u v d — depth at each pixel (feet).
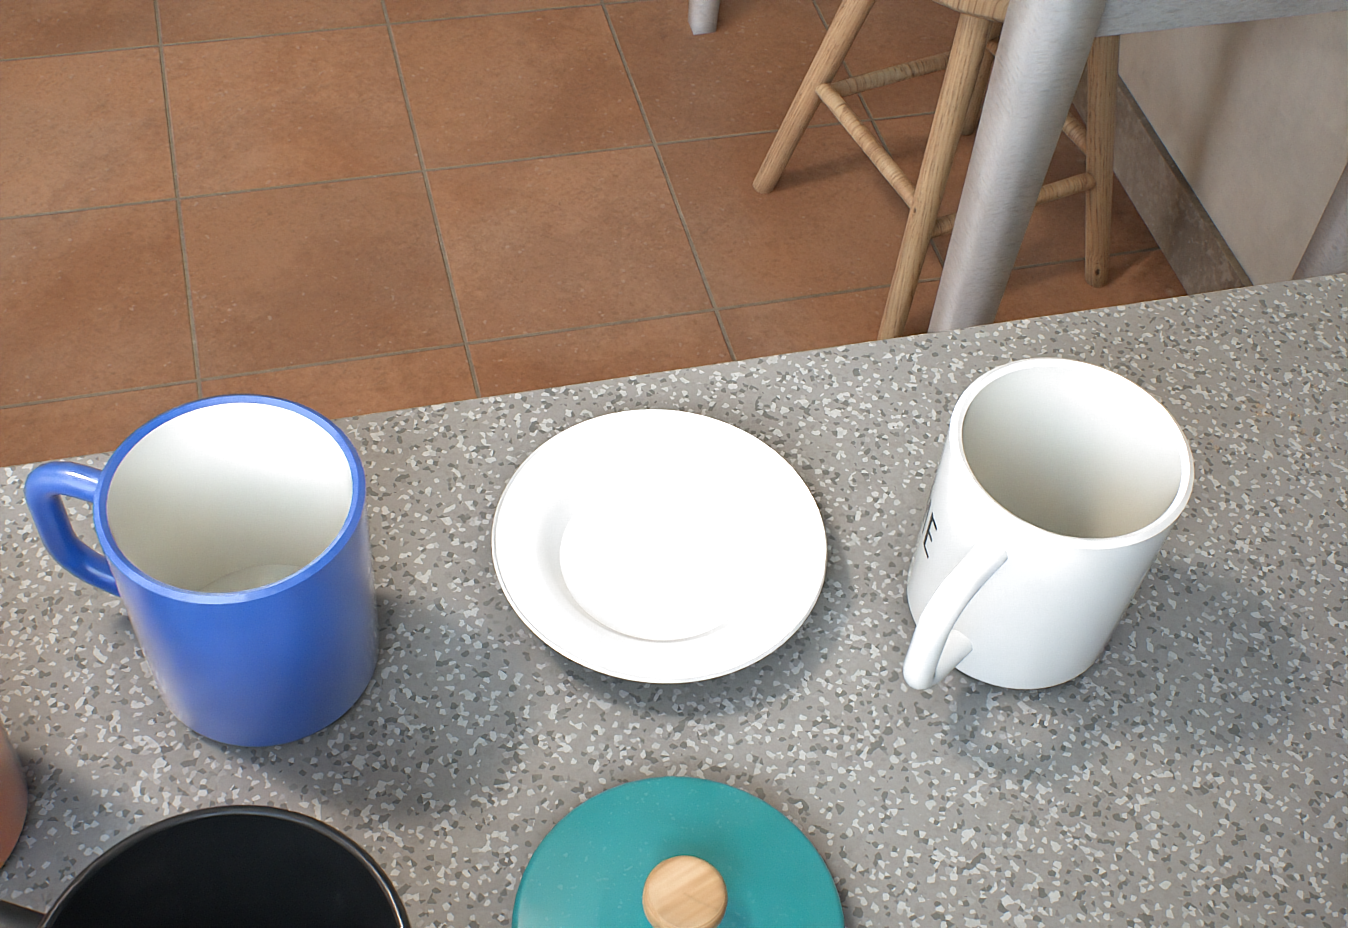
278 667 1.709
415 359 6.177
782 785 1.868
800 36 7.560
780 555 2.008
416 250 6.526
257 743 1.823
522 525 1.997
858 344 2.296
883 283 6.623
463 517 2.061
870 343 2.299
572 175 6.865
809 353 2.278
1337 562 2.129
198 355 6.104
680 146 7.030
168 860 1.459
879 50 7.544
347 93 7.067
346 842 1.435
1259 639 2.045
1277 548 2.135
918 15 7.729
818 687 1.951
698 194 6.856
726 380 2.236
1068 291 6.680
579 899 1.710
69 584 1.955
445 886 1.762
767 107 7.234
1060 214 6.960
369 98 7.058
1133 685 1.988
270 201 6.628
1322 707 1.991
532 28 7.439
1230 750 1.944
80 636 1.913
